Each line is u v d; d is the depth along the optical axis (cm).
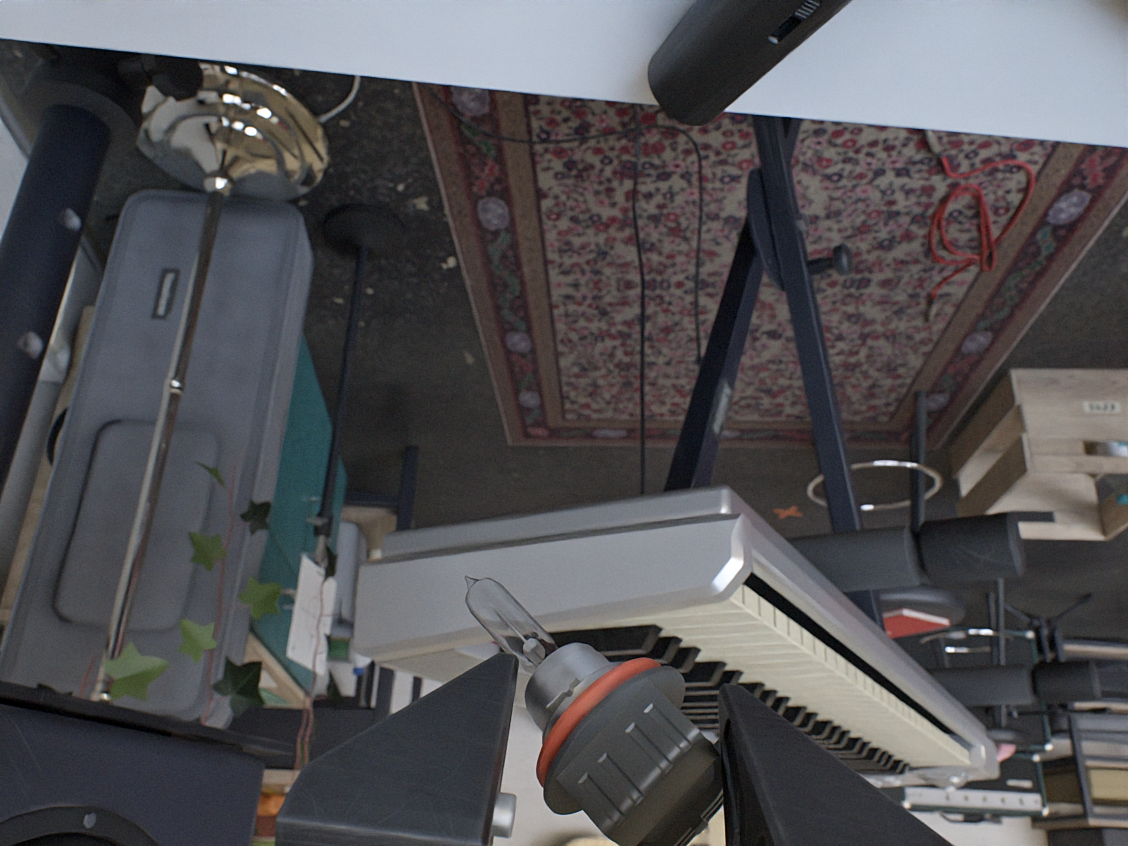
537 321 207.6
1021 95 35.8
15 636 139.0
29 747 33.5
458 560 50.1
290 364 167.4
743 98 36.3
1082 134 37.5
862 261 183.9
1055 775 432.9
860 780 14.8
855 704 68.5
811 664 56.7
